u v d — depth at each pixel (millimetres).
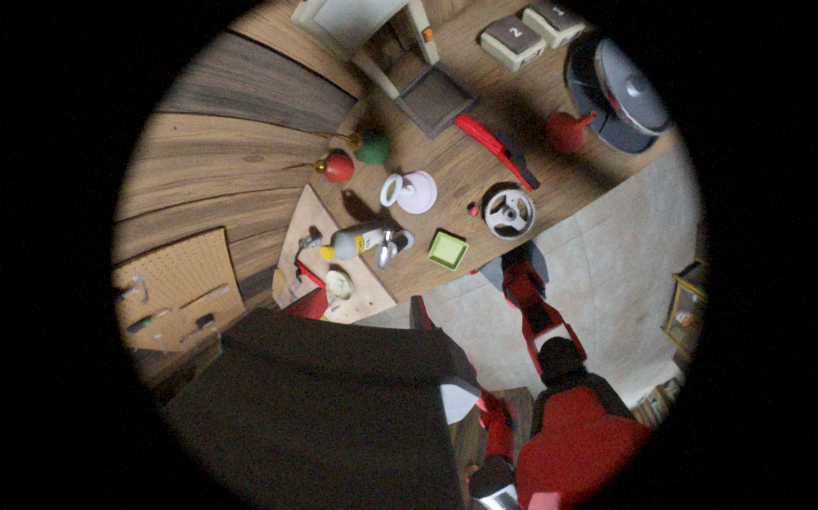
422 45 136
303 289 826
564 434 115
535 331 441
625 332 810
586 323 1023
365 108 305
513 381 1743
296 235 631
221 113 102
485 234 352
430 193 341
